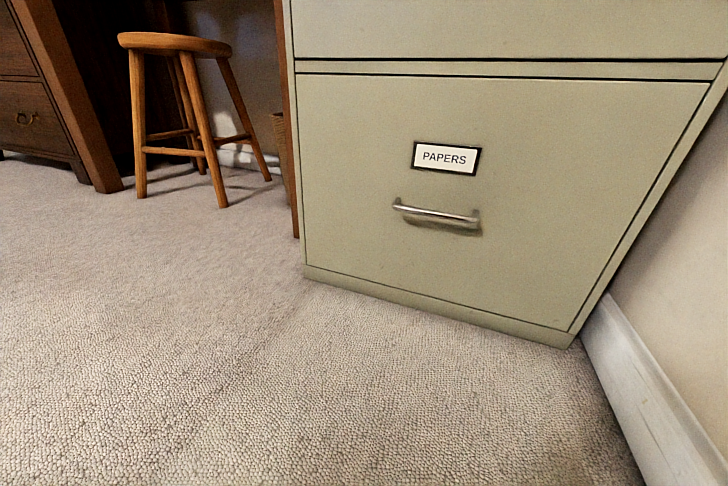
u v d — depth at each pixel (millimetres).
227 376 361
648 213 306
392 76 336
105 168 904
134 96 790
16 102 940
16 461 273
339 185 429
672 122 266
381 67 339
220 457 282
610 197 310
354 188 422
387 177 395
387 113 357
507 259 385
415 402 340
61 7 842
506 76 300
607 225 323
